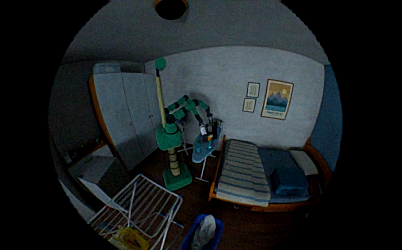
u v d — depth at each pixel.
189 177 1.492
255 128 1.718
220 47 1.400
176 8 0.441
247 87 1.503
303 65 0.890
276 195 0.794
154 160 2.061
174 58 1.806
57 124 0.573
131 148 1.652
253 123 1.699
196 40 1.208
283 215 0.697
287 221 0.565
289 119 1.357
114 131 1.301
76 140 0.950
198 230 0.791
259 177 1.054
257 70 1.321
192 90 1.950
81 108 1.023
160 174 1.699
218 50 1.436
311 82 0.914
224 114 1.877
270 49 1.078
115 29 0.562
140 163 1.938
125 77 1.330
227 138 2.064
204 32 0.968
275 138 1.604
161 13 0.471
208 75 1.695
